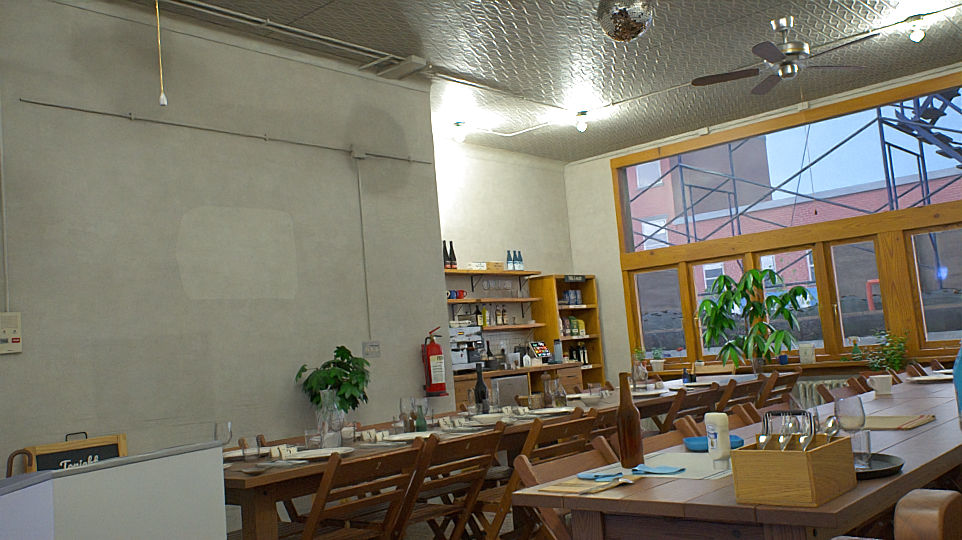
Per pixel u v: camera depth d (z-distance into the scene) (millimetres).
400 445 3594
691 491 2023
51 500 2382
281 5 5177
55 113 4642
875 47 7010
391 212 6397
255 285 5429
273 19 5373
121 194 4854
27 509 2425
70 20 4772
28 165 4503
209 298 5177
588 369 10001
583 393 6196
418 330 6451
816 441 1853
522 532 4804
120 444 4619
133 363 4779
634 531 2107
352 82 6275
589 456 2755
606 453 2799
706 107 8381
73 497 2434
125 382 4733
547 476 2552
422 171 6707
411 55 6197
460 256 8822
